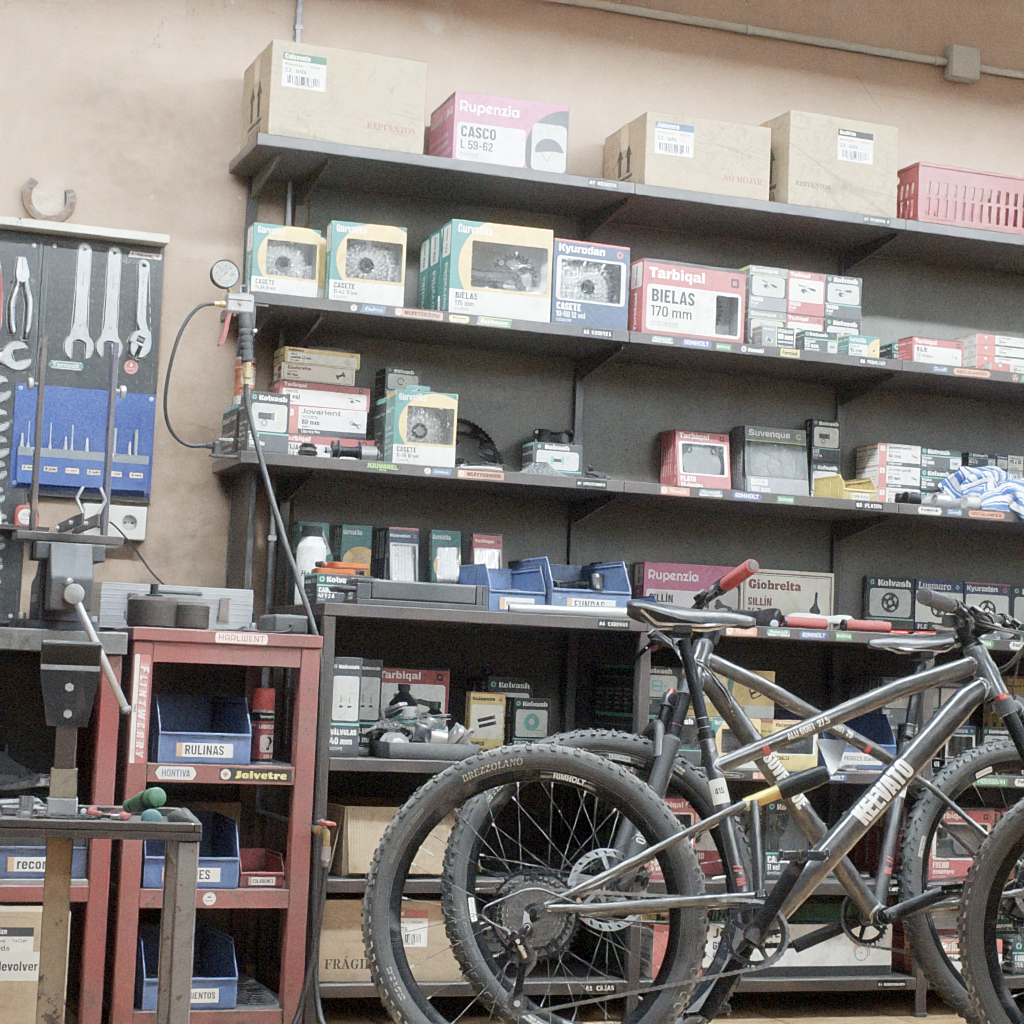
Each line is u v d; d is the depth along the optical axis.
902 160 6.008
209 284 5.263
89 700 3.116
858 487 5.665
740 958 4.025
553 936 4.072
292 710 5.129
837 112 5.942
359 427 5.206
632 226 5.690
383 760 4.793
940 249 5.812
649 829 4.140
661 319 5.337
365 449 5.089
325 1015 4.889
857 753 5.348
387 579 5.260
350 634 5.328
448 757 4.863
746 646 5.722
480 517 5.474
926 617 5.900
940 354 5.628
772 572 5.679
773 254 5.834
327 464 4.976
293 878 4.597
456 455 5.462
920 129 6.037
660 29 5.761
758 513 5.692
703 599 4.577
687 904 4.052
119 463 5.113
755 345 5.404
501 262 5.262
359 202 5.415
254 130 5.127
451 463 5.100
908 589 5.888
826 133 5.539
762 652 5.738
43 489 5.063
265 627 4.749
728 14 5.840
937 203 5.988
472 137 5.216
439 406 5.102
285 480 5.267
